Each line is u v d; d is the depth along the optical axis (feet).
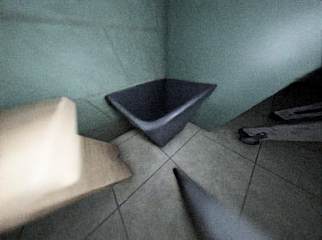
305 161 1.102
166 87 1.248
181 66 1.089
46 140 0.255
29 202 0.181
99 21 0.592
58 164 0.222
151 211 0.853
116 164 1.021
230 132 1.591
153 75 1.234
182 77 1.199
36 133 0.284
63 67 0.630
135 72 1.023
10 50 0.466
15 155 0.217
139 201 0.921
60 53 0.579
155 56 1.048
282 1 0.424
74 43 0.588
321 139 0.788
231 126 1.714
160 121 0.378
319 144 1.269
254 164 1.122
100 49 0.692
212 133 1.606
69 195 0.424
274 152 1.227
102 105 1.041
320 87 2.830
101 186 0.615
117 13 0.620
